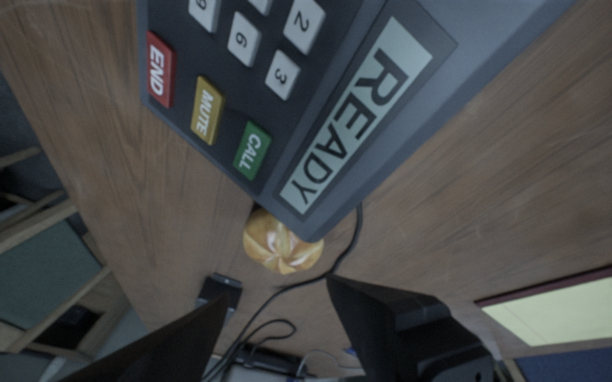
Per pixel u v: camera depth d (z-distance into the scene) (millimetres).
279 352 667
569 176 151
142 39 103
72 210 581
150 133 166
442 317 69
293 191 115
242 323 494
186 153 175
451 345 59
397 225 206
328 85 82
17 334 592
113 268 357
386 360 71
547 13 55
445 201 179
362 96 78
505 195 168
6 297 520
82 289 735
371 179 97
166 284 380
